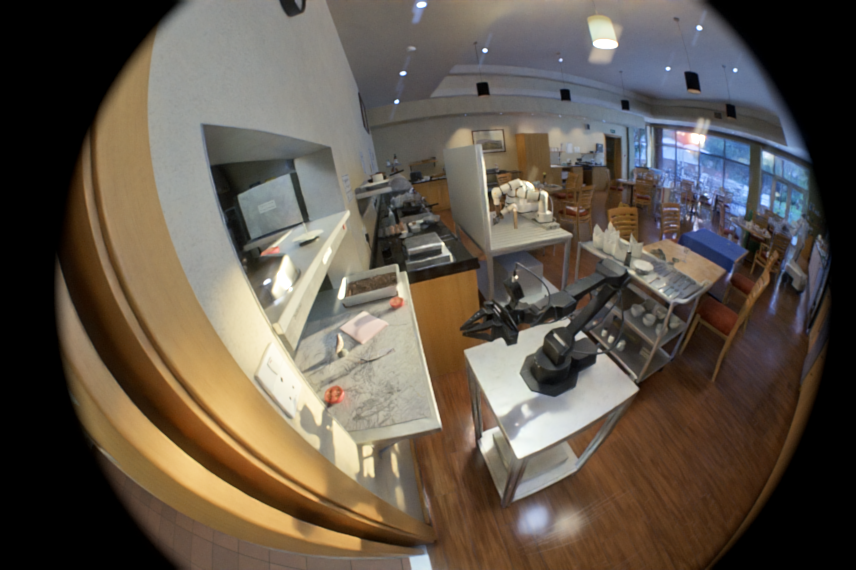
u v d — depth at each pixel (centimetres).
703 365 133.1
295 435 30.7
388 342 92.8
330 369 83.0
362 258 147.6
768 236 164.1
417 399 68.8
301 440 31.7
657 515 61.8
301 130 63.9
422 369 79.2
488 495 108.9
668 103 506.0
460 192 219.7
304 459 29.9
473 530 91.0
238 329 27.3
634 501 77.3
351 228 130.5
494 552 77.2
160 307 12.9
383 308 113.8
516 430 63.4
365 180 252.4
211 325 20.4
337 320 110.2
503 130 660.6
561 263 329.1
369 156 382.6
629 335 165.1
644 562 39.8
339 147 127.9
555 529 81.2
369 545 43.0
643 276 126.4
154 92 7.6
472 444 140.8
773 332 106.5
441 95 506.7
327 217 115.4
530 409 68.7
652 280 121.0
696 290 100.9
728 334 104.7
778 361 79.0
